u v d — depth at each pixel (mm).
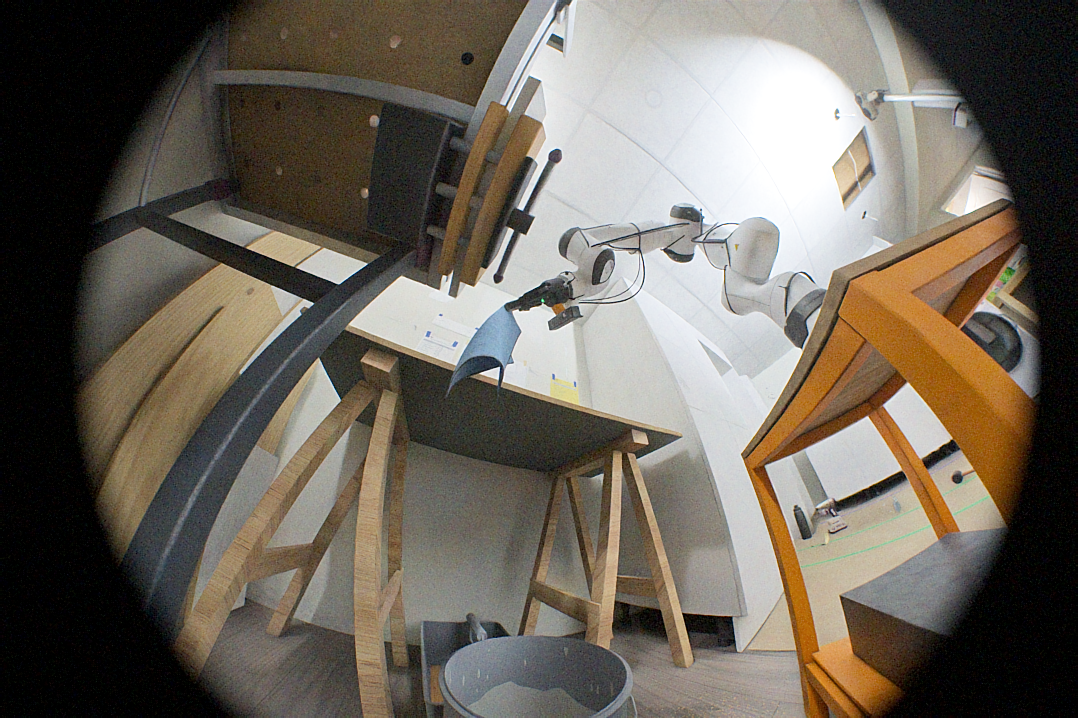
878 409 191
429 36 99
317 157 181
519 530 739
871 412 202
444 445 755
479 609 469
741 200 1107
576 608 345
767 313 327
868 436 869
